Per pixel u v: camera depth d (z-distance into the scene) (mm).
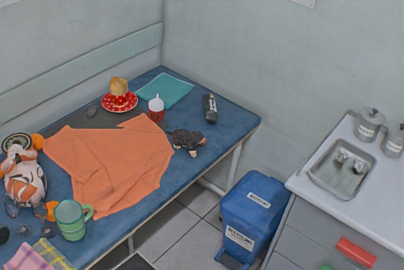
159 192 1287
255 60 1569
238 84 1694
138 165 1370
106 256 1824
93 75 1596
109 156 1383
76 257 1060
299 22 1351
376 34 1179
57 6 1284
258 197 1674
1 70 1220
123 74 1771
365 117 1202
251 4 1444
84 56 1501
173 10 1722
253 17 1469
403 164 1179
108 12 1502
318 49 1356
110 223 1169
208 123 1586
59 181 1275
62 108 1557
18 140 1227
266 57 1526
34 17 1228
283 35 1423
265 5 1406
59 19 1322
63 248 1077
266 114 1674
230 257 1841
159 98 1516
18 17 1173
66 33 1383
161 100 1512
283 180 1802
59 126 1483
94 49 1545
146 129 1514
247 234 1655
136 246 1890
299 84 1487
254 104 1691
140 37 1717
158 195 1278
